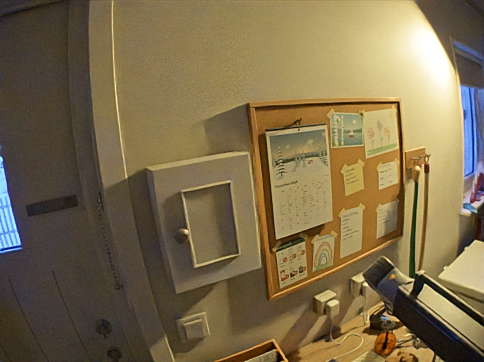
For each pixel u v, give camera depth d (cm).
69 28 60.8
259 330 88.4
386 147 102.3
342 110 90.4
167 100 67.8
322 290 98.2
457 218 145.9
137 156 66.5
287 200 83.8
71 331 72.3
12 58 56.6
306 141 84.3
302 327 96.8
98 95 59.3
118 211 64.7
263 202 80.7
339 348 93.6
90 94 58.6
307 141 84.5
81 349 73.9
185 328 75.3
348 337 98.5
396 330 95.1
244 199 71.2
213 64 71.6
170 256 64.7
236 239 71.3
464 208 147.8
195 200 65.8
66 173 68.8
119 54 61.0
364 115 95.1
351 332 100.9
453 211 141.4
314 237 91.2
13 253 63.1
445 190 132.7
